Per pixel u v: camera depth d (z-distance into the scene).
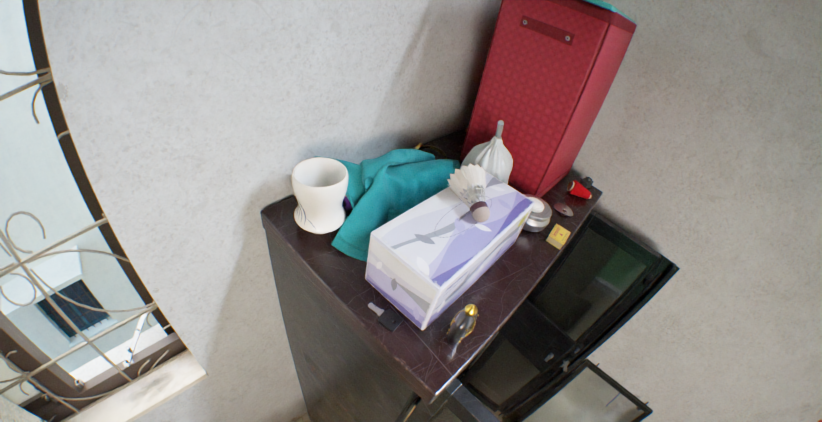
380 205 0.569
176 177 0.427
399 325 0.450
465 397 0.425
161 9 0.287
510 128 0.672
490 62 0.639
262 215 0.570
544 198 0.748
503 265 0.566
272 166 0.556
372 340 0.440
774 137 0.486
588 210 0.744
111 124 0.315
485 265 0.513
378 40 0.559
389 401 0.518
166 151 0.395
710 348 0.764
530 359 1.084
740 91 0.519
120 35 0.268
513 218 0.506
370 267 0.473
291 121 0.531
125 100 0.315
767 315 0.596
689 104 0.631
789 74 0.402
